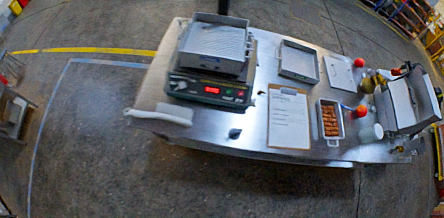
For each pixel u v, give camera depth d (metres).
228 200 1.269
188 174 1.319
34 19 2.065
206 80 0.655
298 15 2.265
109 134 1.359
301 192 1.331
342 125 0.714
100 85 1.533
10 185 0.800
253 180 1.347
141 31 1.856
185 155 1.375
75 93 1.465
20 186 0.877
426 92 0.468
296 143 0.708
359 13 2.813
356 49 2.179
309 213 1.258
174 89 0.677
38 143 1.168
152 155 1.343
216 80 0.653
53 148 1.197
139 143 1.367
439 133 1.504
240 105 0.695
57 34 1.813
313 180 1.378
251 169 1.381
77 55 1.661
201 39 0.618
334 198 1.317
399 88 0.690
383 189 1.357
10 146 1.009
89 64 1.621
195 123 0.706
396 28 3.197
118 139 1.355
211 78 0.651
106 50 1.712
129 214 1.123
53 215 0.916
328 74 0.869
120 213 1.112
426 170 1.479
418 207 1.220
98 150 1.288
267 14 2.169
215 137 0.693
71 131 1.306
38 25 1.946
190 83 0.663
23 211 0.755
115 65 1.640
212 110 0.735
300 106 0.779
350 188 1.359
